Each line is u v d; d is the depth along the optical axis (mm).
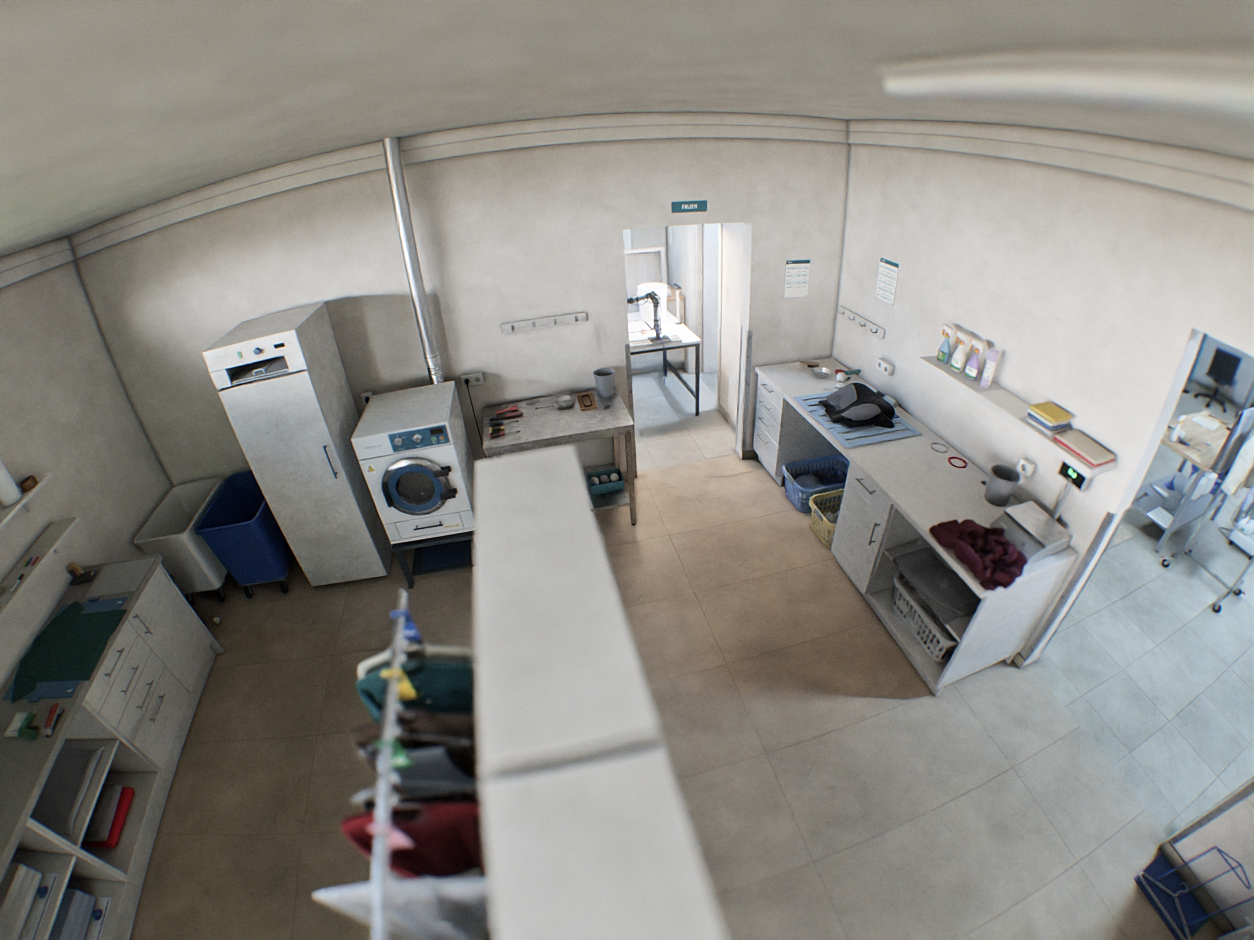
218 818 2017
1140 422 1771
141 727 2003
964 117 2039
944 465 2908
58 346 2308
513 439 3429
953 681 2536
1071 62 599
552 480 1804
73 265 2411
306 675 2866
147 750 1989
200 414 3290
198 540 3110
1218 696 2115
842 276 3921
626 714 1059
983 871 1750
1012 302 2384
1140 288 1642
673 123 3030
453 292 3373
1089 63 569
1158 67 463
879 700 2616
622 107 2532
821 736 2480
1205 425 3206
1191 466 3803
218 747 2373
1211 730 1960
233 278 2893
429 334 3302
